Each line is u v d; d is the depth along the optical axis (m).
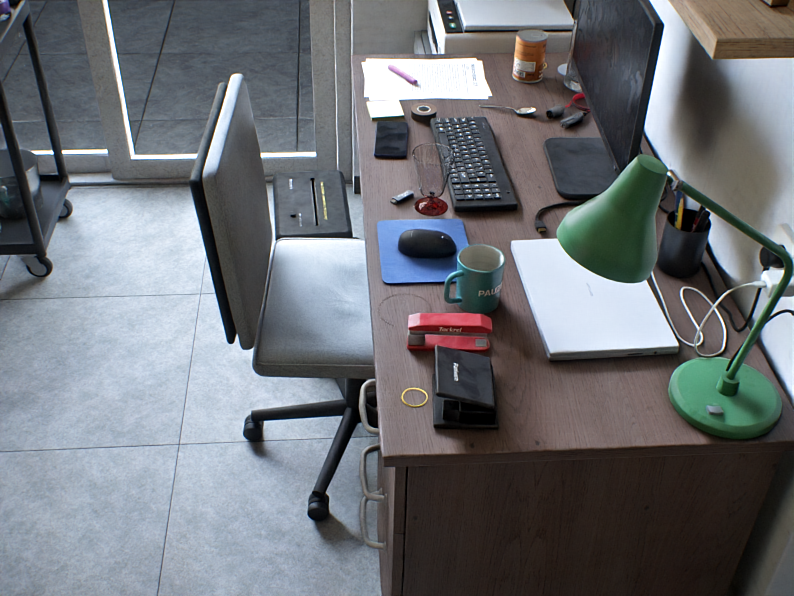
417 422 1.460
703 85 1.873
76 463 2.346
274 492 2.288
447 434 1.442
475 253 1.672
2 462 2.344
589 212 1.261
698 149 1.907
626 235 1.236
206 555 2.145
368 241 1.828
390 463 1.415
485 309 1.656
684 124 1.978
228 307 1.932
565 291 1.690
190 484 2.302
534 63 2.336
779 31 1.089
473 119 2.172
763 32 1.086
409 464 1.419
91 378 2.578
